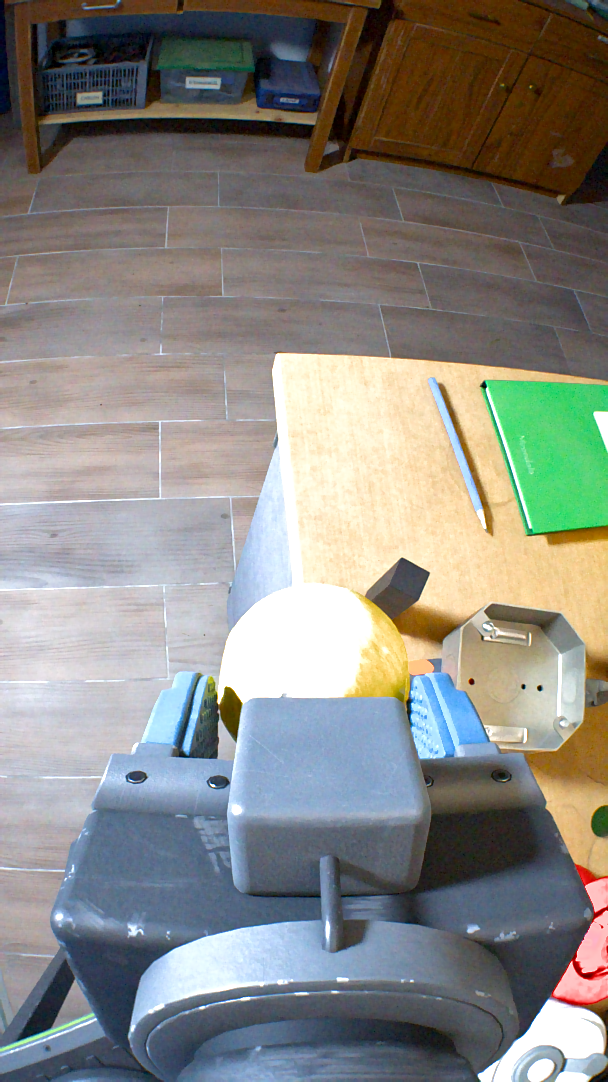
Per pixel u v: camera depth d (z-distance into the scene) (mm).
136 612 1291
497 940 86
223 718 199
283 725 111
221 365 1535
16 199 1627
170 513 1379
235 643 201
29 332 1468
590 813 449
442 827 112
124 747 1192
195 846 107
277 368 534
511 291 1852
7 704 1169
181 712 163
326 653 186
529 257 1945
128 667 1249
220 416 1484
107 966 88
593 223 2148
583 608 511
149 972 85
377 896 95
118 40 1518
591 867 432
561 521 519
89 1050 279
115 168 1740
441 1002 73
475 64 1501
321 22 1591
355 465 513
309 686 181
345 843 91
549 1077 250
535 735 437
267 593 753
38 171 1675
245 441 1474
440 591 490
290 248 1725
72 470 1367
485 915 89
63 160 1722
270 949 77
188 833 110
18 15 1077
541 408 559
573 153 1840
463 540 509
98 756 1174
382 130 1790
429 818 91
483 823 112
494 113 1695
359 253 1771
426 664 449
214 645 1300
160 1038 77
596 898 348
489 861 102
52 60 1512
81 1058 275
